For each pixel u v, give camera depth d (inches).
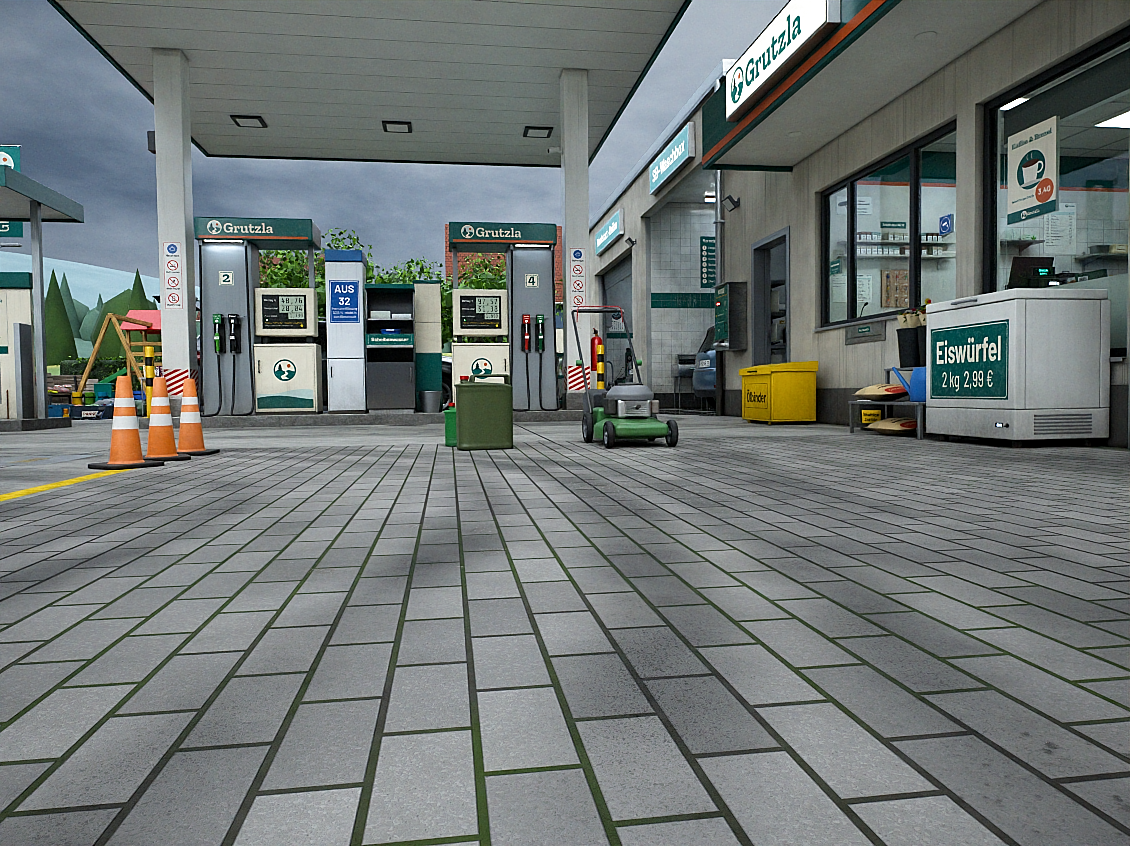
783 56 234.05
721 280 406.69
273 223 347.54
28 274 344.21
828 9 207.03
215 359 350.66
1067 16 181.18
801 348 320.36
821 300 307.81
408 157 507.48
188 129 354.68
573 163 372.96
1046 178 192.80
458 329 368.25
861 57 218.93
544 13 316.83
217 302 349.99
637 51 353.42
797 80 233.68
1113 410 170.04
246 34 331.85
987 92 208.24
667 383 588.45
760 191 359.06
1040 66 189.63
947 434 189.86
